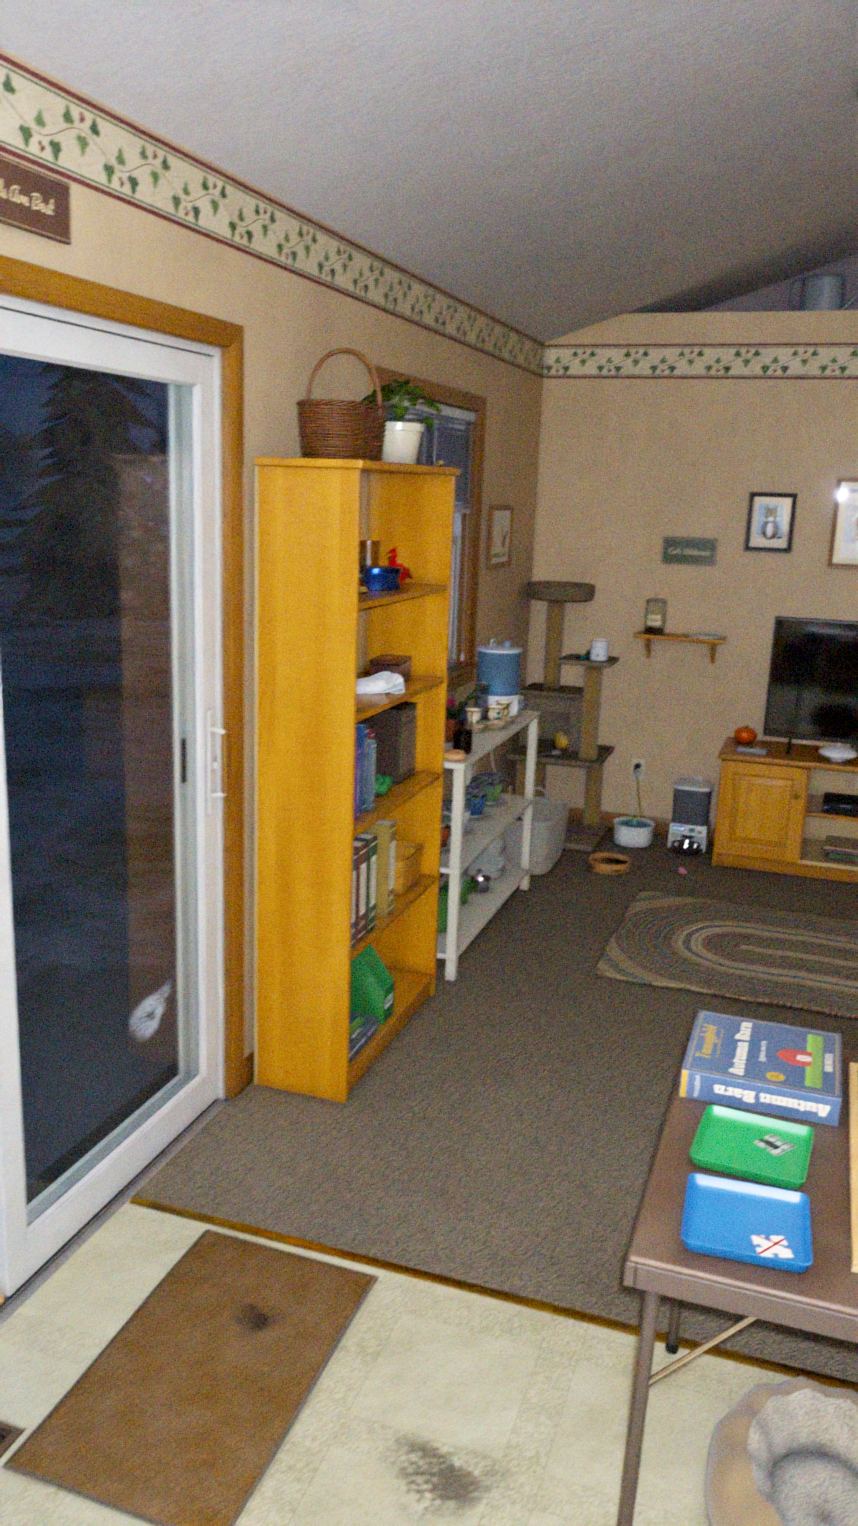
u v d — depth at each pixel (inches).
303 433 120.24
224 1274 101.20
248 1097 131.50
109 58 85.02
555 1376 91.59
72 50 82.67
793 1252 62.32
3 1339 93.48
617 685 236.67
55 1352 92.29
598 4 97.79
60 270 88.27
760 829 214.47
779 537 220.23
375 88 101.49
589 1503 80.18
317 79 96.96
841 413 212.78
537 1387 90.40
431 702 150.61
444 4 90.77
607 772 241.06
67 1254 103.78
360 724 131.23
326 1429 85.68
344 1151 121.50
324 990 128.79
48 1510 78.19
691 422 221.67
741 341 215.88
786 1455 82.41
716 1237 63.36
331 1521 78.10
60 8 77.42
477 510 195.52
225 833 124.00
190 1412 86.11
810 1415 82.39
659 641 232.07
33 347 87.68
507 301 187.71
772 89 128.26
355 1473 81.96
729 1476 76.26
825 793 218.38
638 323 221.20
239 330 113.54
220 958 126.62
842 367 211.17
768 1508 73.32
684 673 231.72
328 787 123.49
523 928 185.18
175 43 85.52
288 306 124.05
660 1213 65.57
